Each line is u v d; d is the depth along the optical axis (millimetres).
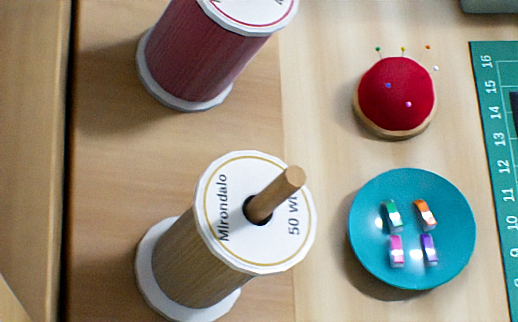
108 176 245
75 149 244
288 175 192
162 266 229
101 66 257
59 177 237
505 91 850
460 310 769
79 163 243
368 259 771
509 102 845
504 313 769
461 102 847
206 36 233
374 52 864
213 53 238
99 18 263
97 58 257
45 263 220
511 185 813
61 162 241
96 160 245
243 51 238
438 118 840
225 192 207
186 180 254
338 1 885
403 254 783
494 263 787
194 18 232
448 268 771
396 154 824
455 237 787
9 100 237
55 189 230
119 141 250
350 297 771
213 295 226
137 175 249
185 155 257
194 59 242
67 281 231
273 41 284
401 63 810
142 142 253
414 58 863
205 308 238
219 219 203
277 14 232
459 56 866
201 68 244
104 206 241
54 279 224
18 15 247
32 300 216
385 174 796
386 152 824
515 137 831
